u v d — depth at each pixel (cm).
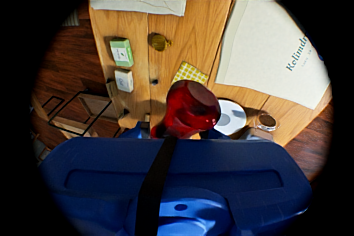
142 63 45.5
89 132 131.5
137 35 38.8
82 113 236.2
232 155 10.3
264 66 36.0
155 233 5.3
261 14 27.6
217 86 44.7
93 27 39.5
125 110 66.7
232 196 7.2
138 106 62.0
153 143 11.0
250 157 10.1
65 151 9.2
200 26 33.3
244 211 6.4
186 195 5.8
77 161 8.6
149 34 37.9
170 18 33.6
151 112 62.8
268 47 32.3
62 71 169.7
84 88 183.9
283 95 40.3
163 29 36.0
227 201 7.2
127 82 49.5
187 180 8.4
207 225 7.0
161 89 51.5
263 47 32.7
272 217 6.1
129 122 73.4
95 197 6.0
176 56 40.9
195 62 40.8
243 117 48.9
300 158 174.4
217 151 10.6
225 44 34.8
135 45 41.3
